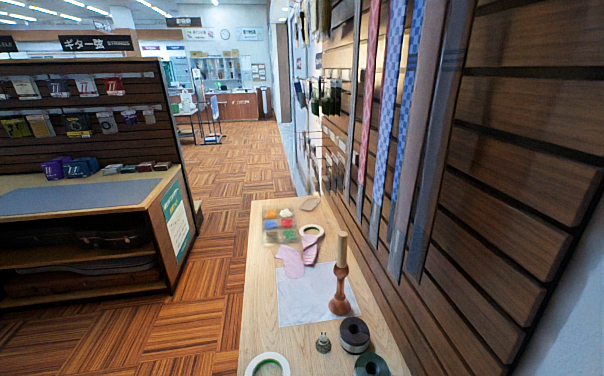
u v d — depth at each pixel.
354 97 0.638
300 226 1.319
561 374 0.309
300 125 2.763
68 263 1.934
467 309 0.427
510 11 0.313
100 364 1.567
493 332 0.378
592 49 0.239
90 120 2.168
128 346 1.666
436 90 0.383
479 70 0.380
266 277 1.002
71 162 2.169
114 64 2.034
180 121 8.427
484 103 0.361
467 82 0.388
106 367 1.550
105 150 2.291
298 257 1.100
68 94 1.969
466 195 0.409
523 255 0.322
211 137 6.286
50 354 1.629
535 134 0.296
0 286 1.900
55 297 1.914
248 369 0.685
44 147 2.200
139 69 2.072
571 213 0.266
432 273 0.516
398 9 0.403
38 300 1.892
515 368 0.370
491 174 0.359
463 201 0.416
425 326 0.557
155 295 2.040
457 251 0.439
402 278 0.644
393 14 0.420
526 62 0.299
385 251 0.733
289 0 2.666
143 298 2.015
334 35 1.063
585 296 0.278
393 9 0.419
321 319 0.829
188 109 5.779
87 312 1.909
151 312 1.897
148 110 2.103
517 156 0.319
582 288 0.280
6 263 1.765
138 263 1.923
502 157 0.340
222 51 9.684
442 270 0.484
